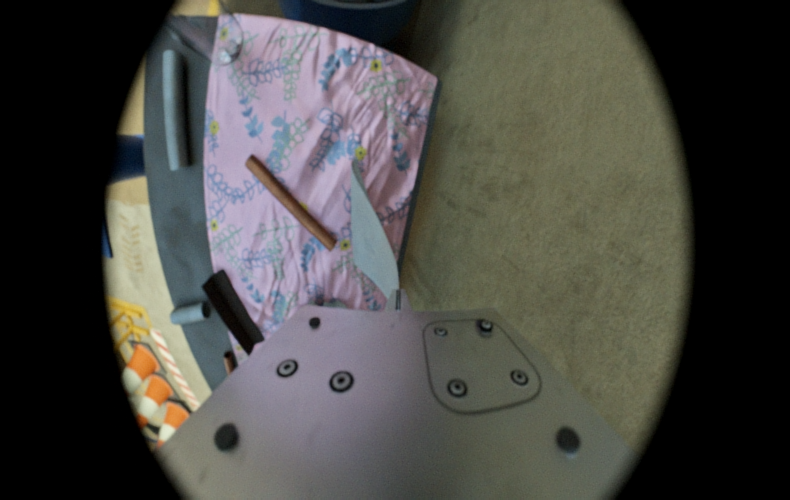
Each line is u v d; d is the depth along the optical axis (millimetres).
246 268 271
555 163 153
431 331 73
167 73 94
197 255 222
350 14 246
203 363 287
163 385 682
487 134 259
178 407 781
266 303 308
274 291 307
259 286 292
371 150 286
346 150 273
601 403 80
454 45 353
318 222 297
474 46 282
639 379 56
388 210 335
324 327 72
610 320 90
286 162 244
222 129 184
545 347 148
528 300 179
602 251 104
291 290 320
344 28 286
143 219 433
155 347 621
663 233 53
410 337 69
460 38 328
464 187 313
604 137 97
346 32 301
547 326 150
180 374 759
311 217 277
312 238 303
